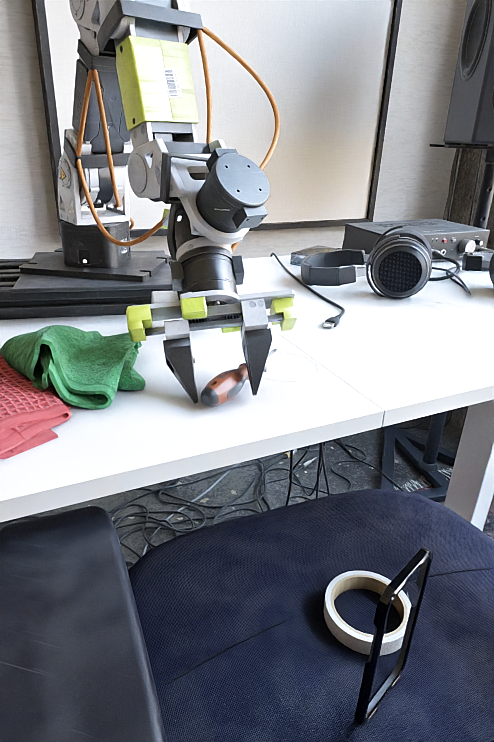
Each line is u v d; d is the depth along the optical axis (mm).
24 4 1143
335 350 618
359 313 745
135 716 265
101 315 702
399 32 1543
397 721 467
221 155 459
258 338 491
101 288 667
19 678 281
